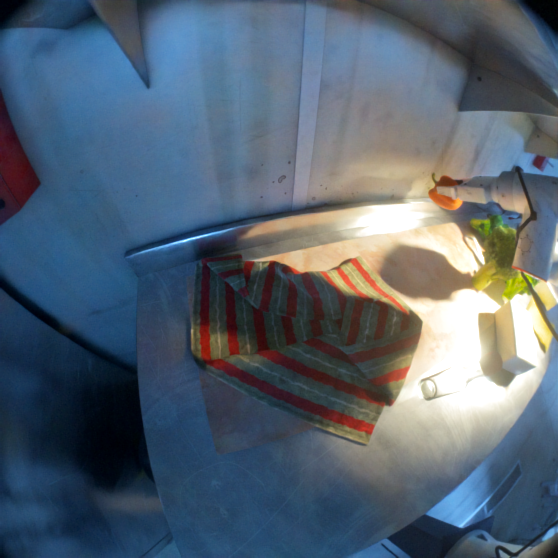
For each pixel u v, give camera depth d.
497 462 0.733
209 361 0.327
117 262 0.416
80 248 0.346
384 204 0.496
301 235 0.507
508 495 0.532
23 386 0.274
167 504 0.216
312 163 0.380
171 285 0.436
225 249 0.470
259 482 0.250
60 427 0.345
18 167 0.147
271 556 0.176
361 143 0.361
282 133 0.315
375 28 0.162
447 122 0.329
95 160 0.238
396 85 0.257
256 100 0.257
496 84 0.165
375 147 0.374
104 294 0.475
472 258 0.504
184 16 0.119
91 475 0.360
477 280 0.428
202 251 0.452
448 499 0.690
